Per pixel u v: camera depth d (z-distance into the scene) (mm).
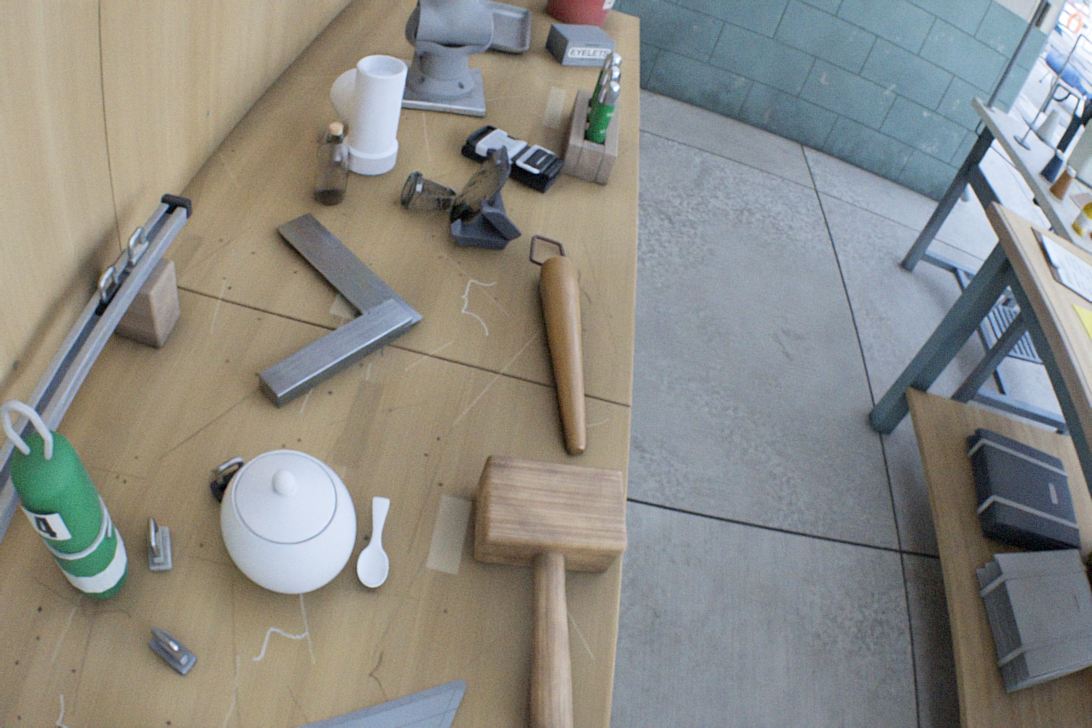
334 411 661
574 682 544
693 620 1548
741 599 1610
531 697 507
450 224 875
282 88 1000
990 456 1731
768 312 2342
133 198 676
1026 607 1374
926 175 3283
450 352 743
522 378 745
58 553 408
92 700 420
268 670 487
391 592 560
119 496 541
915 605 1694
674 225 2530
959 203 3474
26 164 457
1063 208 1812
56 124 484
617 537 580
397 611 550
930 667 1569
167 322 652
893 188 3298
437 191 913
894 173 3313
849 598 1671
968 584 1507
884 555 1787
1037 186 1861
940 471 1743
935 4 2649
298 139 923
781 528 1775
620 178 1035
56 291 561
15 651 418
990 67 2792
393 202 878
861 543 1800
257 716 460
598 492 602
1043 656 1284
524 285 835
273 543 469
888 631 1624
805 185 3018
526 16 1344
